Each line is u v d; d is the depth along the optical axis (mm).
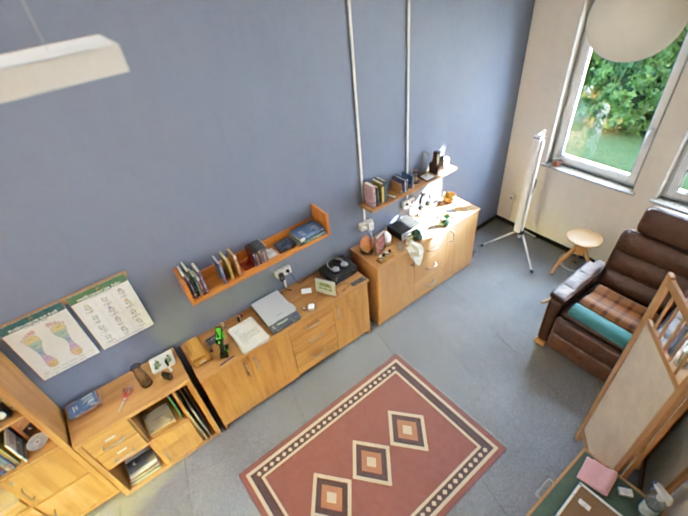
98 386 2913
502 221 5260
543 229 4821
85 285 2511
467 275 4550
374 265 3625
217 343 2966
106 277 2567
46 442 2579
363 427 3295
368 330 4031
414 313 4194
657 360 2039
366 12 2780
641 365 2190
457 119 3906
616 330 3124
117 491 3042
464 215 4077
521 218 4365
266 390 3453
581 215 4353
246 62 2455
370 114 3229
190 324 3145
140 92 2193
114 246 2504
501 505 2772
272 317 3235
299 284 3591
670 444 2406
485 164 4578
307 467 3095
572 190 4307
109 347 2816
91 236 2395
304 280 3625
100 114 2131
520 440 3094
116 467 3059
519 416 3240
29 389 2470
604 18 2170
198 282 2770
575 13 3549
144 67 2149
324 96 2896
